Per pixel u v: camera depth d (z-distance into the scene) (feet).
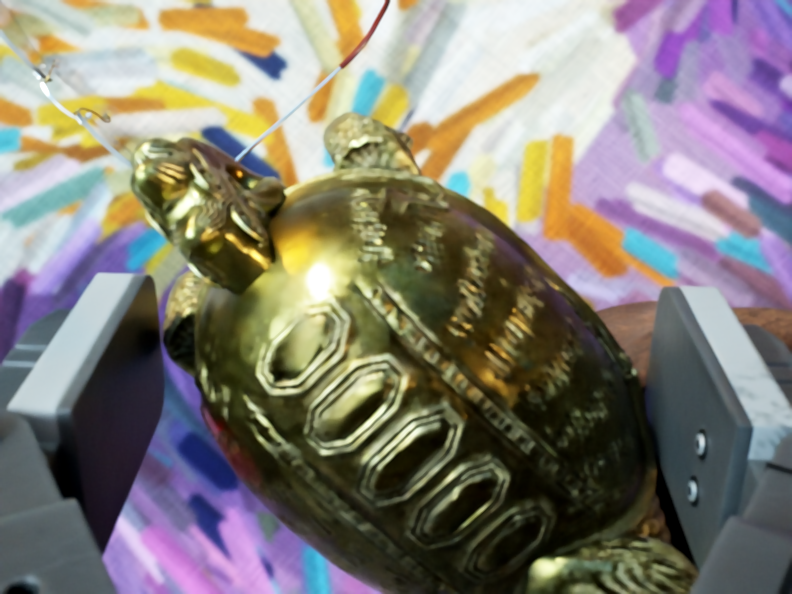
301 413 0.383
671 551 0.416
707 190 1.420
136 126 1.450
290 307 0.386
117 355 0.405
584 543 0.410
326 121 1.443
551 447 0.392
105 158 1.447
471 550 0.396
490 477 0.386
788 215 1.413
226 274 0.397
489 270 0.399
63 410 0.350
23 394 0.358
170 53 1.459
